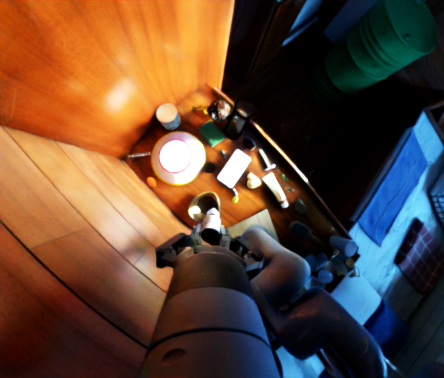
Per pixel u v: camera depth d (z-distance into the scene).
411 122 0.968
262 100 1.523
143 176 0.561
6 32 0.122
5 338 0.066
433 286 0.947
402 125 1.031
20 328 0.074
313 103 1.610
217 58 0.502
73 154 0.291
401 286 0.963
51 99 0.207
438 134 1.012
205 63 0.478
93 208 0.229
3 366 0.059
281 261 0.328
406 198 0.936
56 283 0.110
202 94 0.586
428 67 1.024
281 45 1.239
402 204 0.926
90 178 0.284
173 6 0.240
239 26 0.936
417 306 1.009
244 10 0.813
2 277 0.084
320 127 1.615
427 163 0.969
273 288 0.296
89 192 0.250
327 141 1.627
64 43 0.168
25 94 0.174
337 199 1.071
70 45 0.175
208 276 0.097
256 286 0.316
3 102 0.159
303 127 1.599
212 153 0.594
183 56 0.376
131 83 0.320
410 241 0.913
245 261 0.160
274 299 0.287
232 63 1.321
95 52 0.209
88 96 0.259
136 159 0.557
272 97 1.537
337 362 0.451
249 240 0.537
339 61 1.132
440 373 0.141
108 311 0.127
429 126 0.999
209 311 0.069
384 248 0.918
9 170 0.144
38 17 0.132
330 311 0.243
